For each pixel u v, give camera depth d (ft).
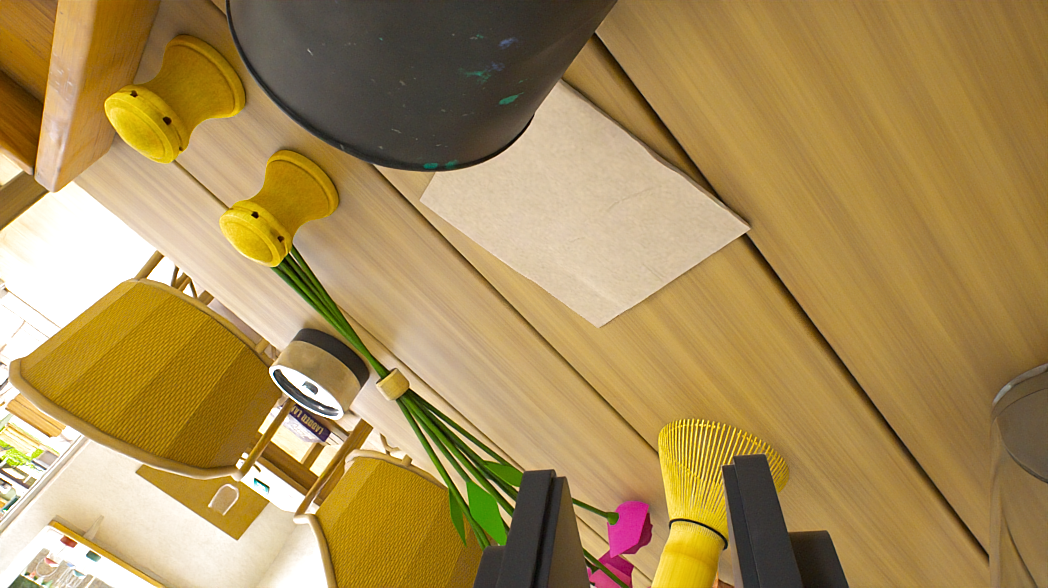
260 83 0.617
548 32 0.525
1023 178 0.714
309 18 0.526
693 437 1.383
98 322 5.484
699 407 1.293
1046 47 0.620
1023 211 0.740
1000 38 0.629
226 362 5.670
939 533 1.260
